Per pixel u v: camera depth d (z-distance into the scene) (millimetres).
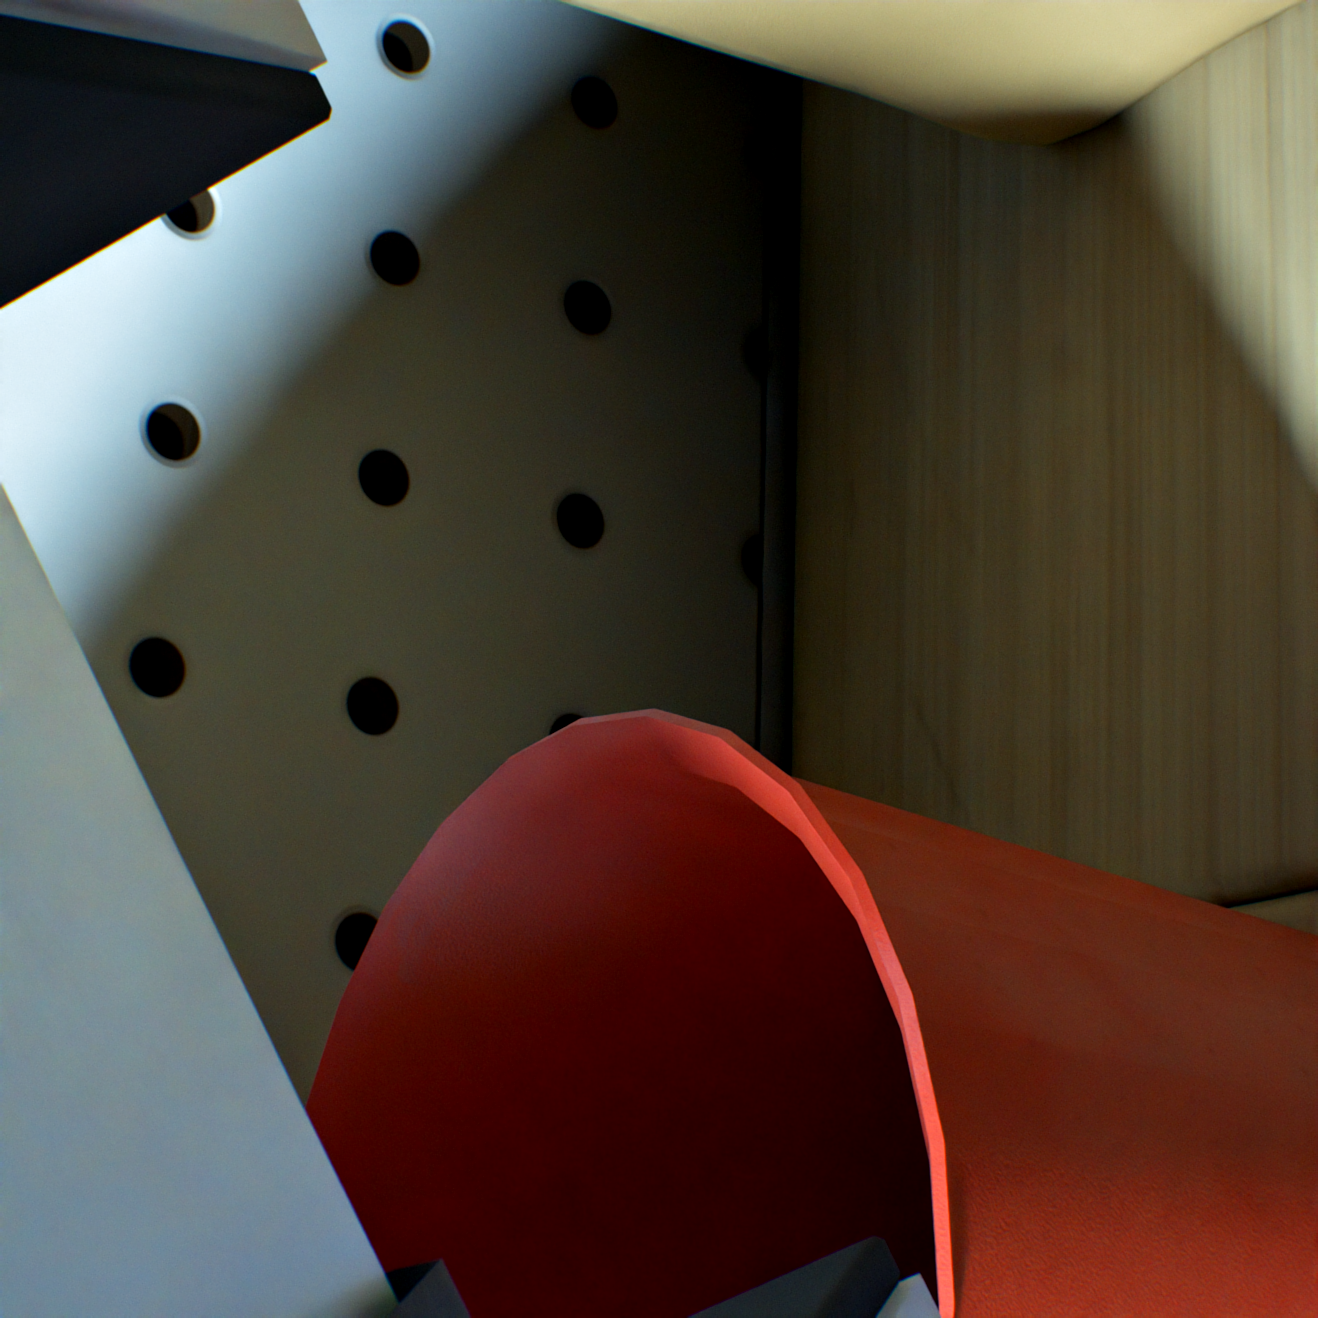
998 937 221
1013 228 356
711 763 232
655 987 273
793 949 273
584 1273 280
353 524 355
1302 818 305
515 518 367
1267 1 318
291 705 347
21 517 334
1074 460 341
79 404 340
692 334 386
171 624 341
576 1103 276
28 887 53
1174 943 237
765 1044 280
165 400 346
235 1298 53
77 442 339
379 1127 270
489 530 365
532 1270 278
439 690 357
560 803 252
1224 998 234
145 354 345
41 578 58
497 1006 269
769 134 399
